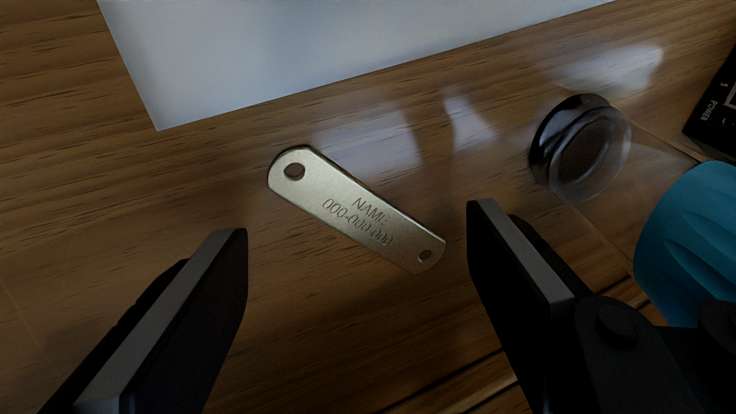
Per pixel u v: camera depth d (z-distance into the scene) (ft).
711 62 0.422
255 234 0.254
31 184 0.195
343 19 0.243
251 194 0.247
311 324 0.289
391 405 0.348
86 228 0.211
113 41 0.197
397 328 0.326
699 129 0.412
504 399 0.340
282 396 0.295
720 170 0.209
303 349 0.292
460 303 0.350
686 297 0.176
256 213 0.251
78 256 0.212
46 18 0.183
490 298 0.211
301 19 0.233
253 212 0.250
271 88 0.236
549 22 0.311
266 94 0.235
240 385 0.277
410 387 0.352
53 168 0.198
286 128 0.246
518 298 0.172
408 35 0.263
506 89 0.310
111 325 0.229
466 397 0.345
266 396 0.288
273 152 0.246
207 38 0.215
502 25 0.291
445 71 0.283
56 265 0.209
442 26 0.271
